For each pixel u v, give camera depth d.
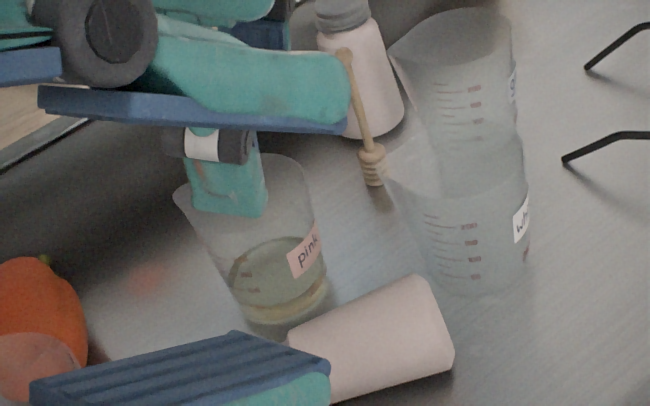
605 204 0.591
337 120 0.151
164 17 0.134
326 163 0.695
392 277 0.586
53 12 0.113
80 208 0.727
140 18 0.119
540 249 0.575
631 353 0.500
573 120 0.664
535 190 0.617
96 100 0.127
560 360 0.507
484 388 0.505
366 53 0.660
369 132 0.639
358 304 0.503
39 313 0.540
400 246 0.607
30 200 0.753
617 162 0.619
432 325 0.484
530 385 0.499
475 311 0.548
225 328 0.587
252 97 0.136
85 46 0.114
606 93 0.679
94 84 0.117
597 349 0.507
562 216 0.592
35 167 0.789
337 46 0.656
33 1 0.117
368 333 0.490
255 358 0.156
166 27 0.132
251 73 0.136
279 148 0.725
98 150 0.787
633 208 0.583
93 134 0.809
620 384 0.487
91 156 0.782
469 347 0.529
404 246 0.606
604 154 0.628
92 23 0.114
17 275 0.557
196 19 0.249
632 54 0.709
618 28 0.740
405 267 0.591
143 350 0.590
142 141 0.781
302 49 0.836
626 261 0.551
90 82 0.117
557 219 0.591
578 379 0.495
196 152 0.285
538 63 0.729
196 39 0.132
